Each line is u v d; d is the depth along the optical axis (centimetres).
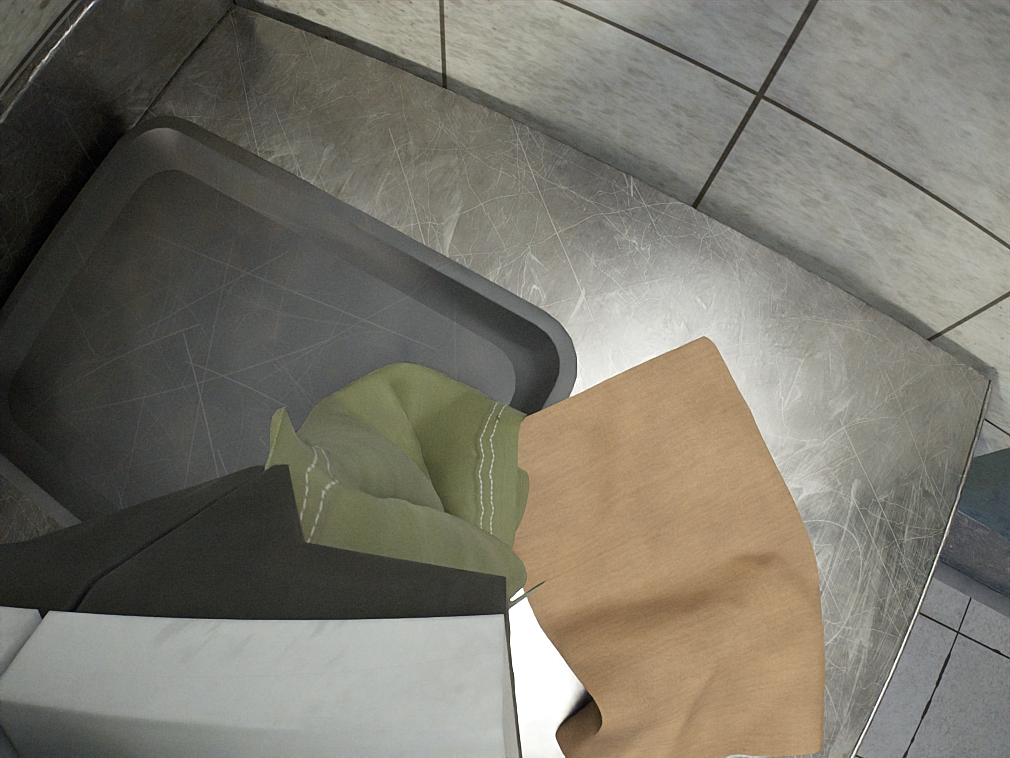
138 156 48.2
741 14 34.2
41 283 45.3
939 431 47.3
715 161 46.5
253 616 5.7
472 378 46.3
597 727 36.8
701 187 49.9
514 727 5.5
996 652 128.3
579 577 43.8
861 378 47.9
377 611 5.7
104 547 7.2
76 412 44.5
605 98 46.3
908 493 46.1
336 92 51.2
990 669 127.4
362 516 14.8
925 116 33.3
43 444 43.8
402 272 47.2
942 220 39.4
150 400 44.9
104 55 42.6
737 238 49.8
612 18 39.2
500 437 40.9
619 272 48.8
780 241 50.7
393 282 47.4
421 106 51.2
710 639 39.6
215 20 51.9
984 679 126.9
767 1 32.5
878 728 124.2
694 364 46.6
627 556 44.2
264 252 47.7
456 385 44.6
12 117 37.6
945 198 37.6
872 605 44.2
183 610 5.8
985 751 123.1
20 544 7.3
